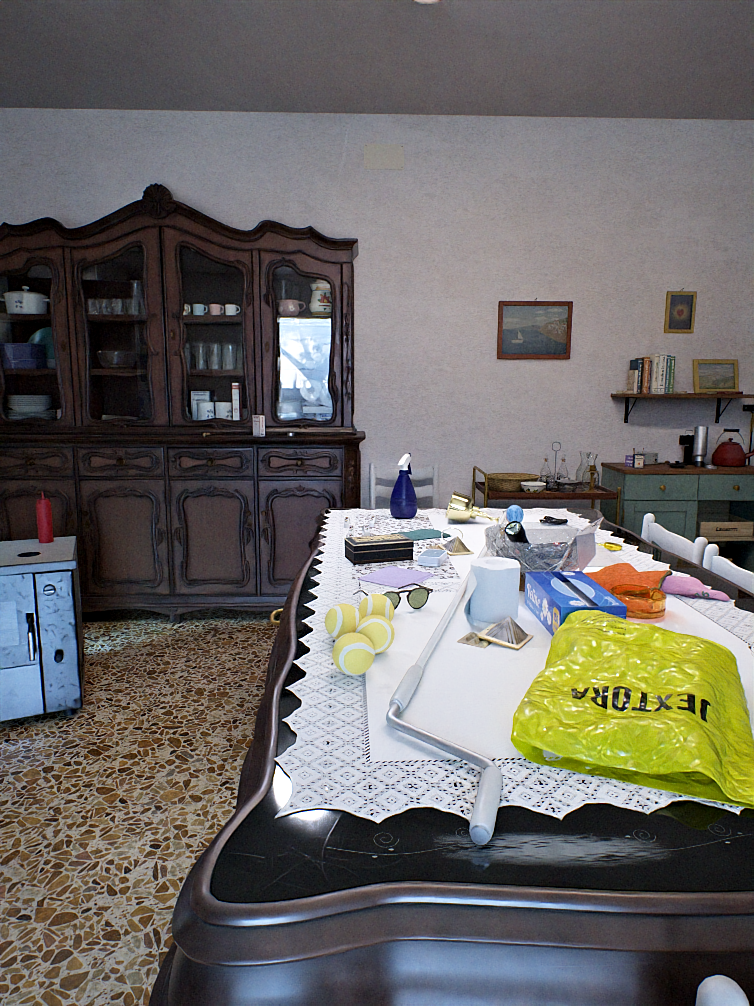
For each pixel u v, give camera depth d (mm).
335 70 3109
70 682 2517
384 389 3841
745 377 3889
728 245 3765
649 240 3749
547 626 1268
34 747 2346
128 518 3471
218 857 657
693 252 3766
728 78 3170
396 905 613
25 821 1948
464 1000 600
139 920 1590
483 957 607
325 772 798
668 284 3791
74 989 1408
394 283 3747
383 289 3751
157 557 3495
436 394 3854
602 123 3642
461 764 819
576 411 3893
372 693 1006
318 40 2840
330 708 956
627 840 683
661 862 652
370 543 1730
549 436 3912
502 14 2635
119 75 3170
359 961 602
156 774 2187
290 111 3576
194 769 2216
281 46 2891
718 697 904
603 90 3304
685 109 3525
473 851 666
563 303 3774
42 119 3559
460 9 2601
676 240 3753
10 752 2313
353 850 667
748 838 687
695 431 3760
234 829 697
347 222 3688
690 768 751
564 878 630
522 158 3659
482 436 3901
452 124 3621
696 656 974
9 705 2447
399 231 3703
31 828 1918
